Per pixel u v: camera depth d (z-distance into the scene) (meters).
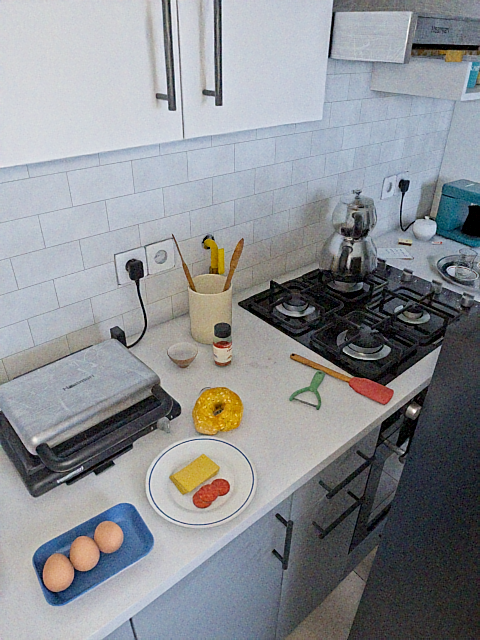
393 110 1.556
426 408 0.598
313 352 1.169
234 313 1.323
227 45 0.688
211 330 1.164
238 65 0.716
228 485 0.810
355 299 1.359
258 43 0.722
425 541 0.678
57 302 1.038
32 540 0.726
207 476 0.817
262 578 0.983
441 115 1.771
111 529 0.692
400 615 0.790
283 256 1.499
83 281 1.059
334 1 0.811
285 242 1.476
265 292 1.392
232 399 0.953
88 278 1.064
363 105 1.443
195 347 1.113
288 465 0.864
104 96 0.603
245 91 0.746
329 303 1.368
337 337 1.215
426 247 1.753
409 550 0.715
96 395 0.845
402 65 1.327
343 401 1.016
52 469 0.736
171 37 0.585
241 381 1.069
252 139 1.209
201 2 0.633
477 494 0.571
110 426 0.866
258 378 1.079
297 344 1.198
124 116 0.632
